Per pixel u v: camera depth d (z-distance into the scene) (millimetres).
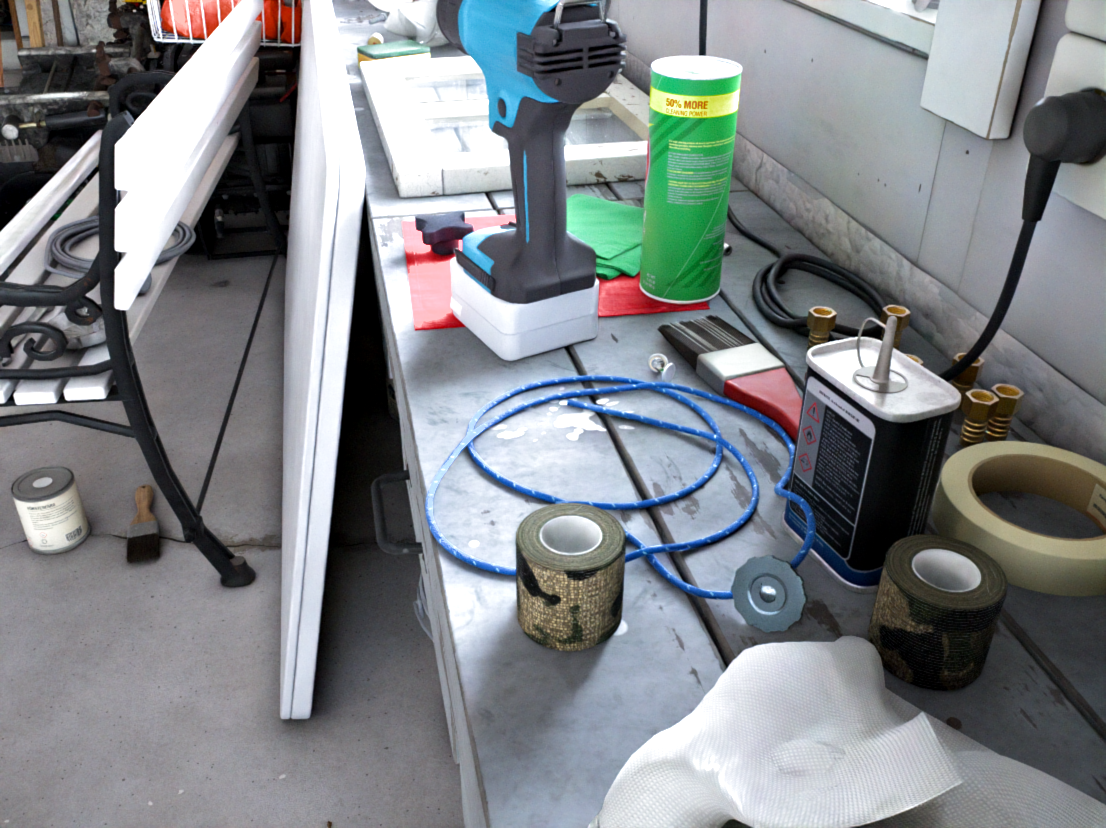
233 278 2711
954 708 448
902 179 778
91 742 1377
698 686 459
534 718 443
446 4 689
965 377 652
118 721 1409
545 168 667
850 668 415
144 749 1367
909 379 492
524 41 595
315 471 1177
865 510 489
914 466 477
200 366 2290
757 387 666
